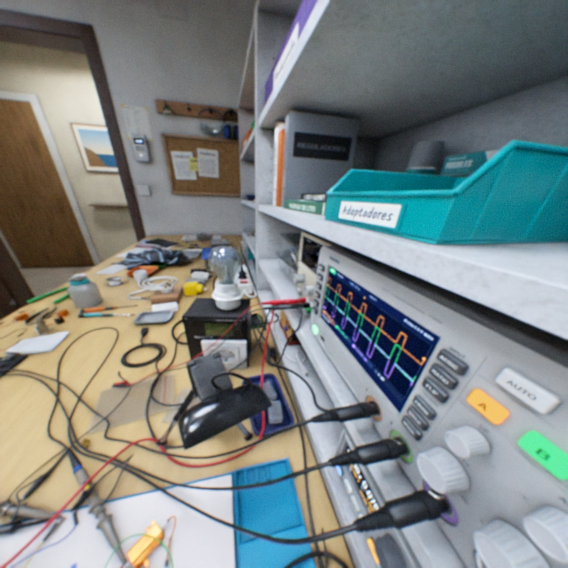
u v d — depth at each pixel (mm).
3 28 1234
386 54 264
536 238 150
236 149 1715
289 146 453
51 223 2746
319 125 446
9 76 2126
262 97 536
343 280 239
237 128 1593
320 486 279
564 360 85
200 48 1419
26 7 1205
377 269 189
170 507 250
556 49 244
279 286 523
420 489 153
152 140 1590
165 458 302
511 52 252
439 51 255
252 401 223
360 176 243
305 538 131
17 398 380
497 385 104
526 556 92
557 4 190
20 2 1193
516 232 143
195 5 1328
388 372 180
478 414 113
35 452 303
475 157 313
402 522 127
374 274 184
